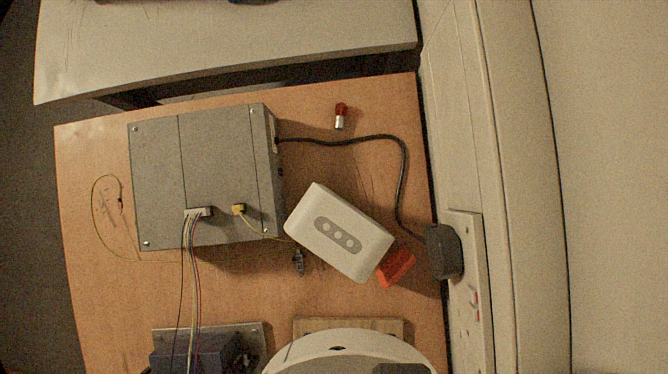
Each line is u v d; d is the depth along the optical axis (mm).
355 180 567
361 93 568
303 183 568
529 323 221
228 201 477
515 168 221
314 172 568
